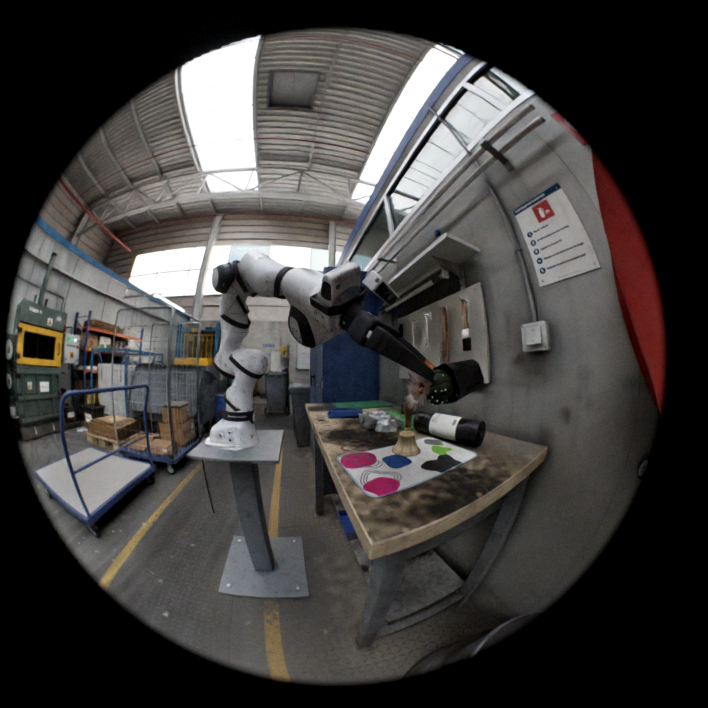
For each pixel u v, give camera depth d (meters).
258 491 0.680
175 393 2.106
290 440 2.737
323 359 1.388
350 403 1.275
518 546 0.265
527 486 0.338
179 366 2.229
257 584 0.490
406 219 1.022
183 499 1.018
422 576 0.455
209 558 0.576
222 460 0.521
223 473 1.571
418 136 0.698
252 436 0.677
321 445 0.574
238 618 0.259
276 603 0.401
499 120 0.205
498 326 0.525
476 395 0.615
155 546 0.477
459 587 0.333
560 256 0.268
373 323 0.235
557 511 0.204
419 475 0.344
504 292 0.488
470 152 0.433
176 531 0.677
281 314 8.029
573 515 0.146
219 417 3.004
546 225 0.279
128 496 0.752
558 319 0.312
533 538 0.232
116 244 5.753
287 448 2.422
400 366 1.145
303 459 2.113
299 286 0.341
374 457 0.453
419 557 0.574
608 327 0.162
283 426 3.448
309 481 1.627
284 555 0.726
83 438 1.094
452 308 0.723
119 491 0.602
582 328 0.241
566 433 0.265
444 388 0.231
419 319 0.958
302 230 8.503
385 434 0.637
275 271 0.469
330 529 0.992
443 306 0.741
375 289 0.262
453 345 0.724
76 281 1.411
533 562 0.174
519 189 0.317
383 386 1.402
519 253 0.393
